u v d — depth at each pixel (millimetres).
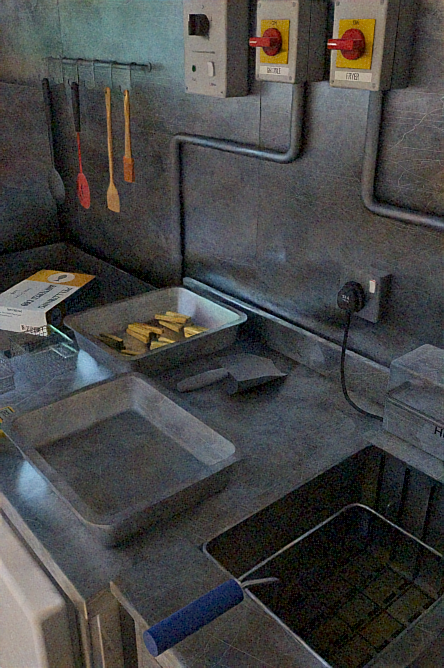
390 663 667
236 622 712
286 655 675
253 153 1233
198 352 1305
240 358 1245
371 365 1152
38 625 823
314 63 1054
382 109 1011
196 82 1249
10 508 920
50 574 897
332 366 1230
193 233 1502
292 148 1153
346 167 1099
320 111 1108
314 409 1145
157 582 763
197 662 667
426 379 954
